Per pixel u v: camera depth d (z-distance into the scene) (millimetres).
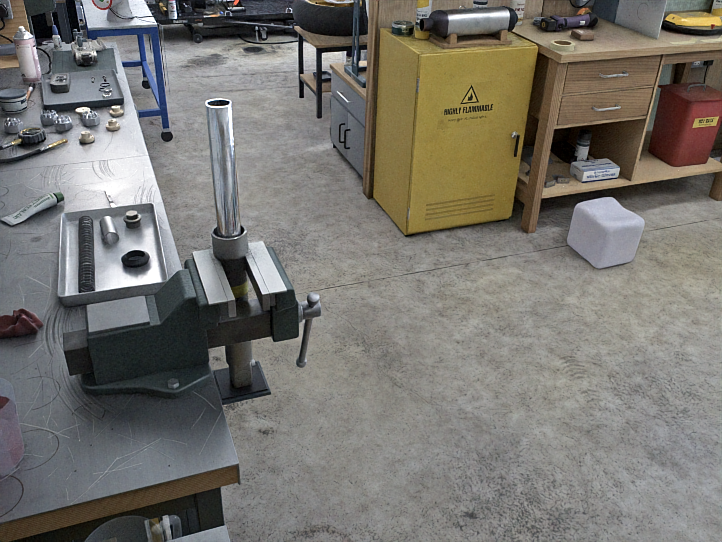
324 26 4498
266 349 2730
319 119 4818
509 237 3530
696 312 3033
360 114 3800
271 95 5198
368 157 3713
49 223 1679
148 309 1204
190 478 1062
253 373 1442
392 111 3368
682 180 4170
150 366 1205
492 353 2754
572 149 3879
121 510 1046
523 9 3447
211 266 1229
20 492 1020
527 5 3571
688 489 2217
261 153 4304
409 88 3142
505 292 3115
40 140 2067
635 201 3916
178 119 4734
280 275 1223
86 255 1499
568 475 2250
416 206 3380
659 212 3813
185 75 5526
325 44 4560
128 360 1184
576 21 3413
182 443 1109
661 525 2099
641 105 3403
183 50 6101
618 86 3296
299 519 2076
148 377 1208
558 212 3775
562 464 2287
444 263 3303
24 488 1026
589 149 3900
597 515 2123
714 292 3169
